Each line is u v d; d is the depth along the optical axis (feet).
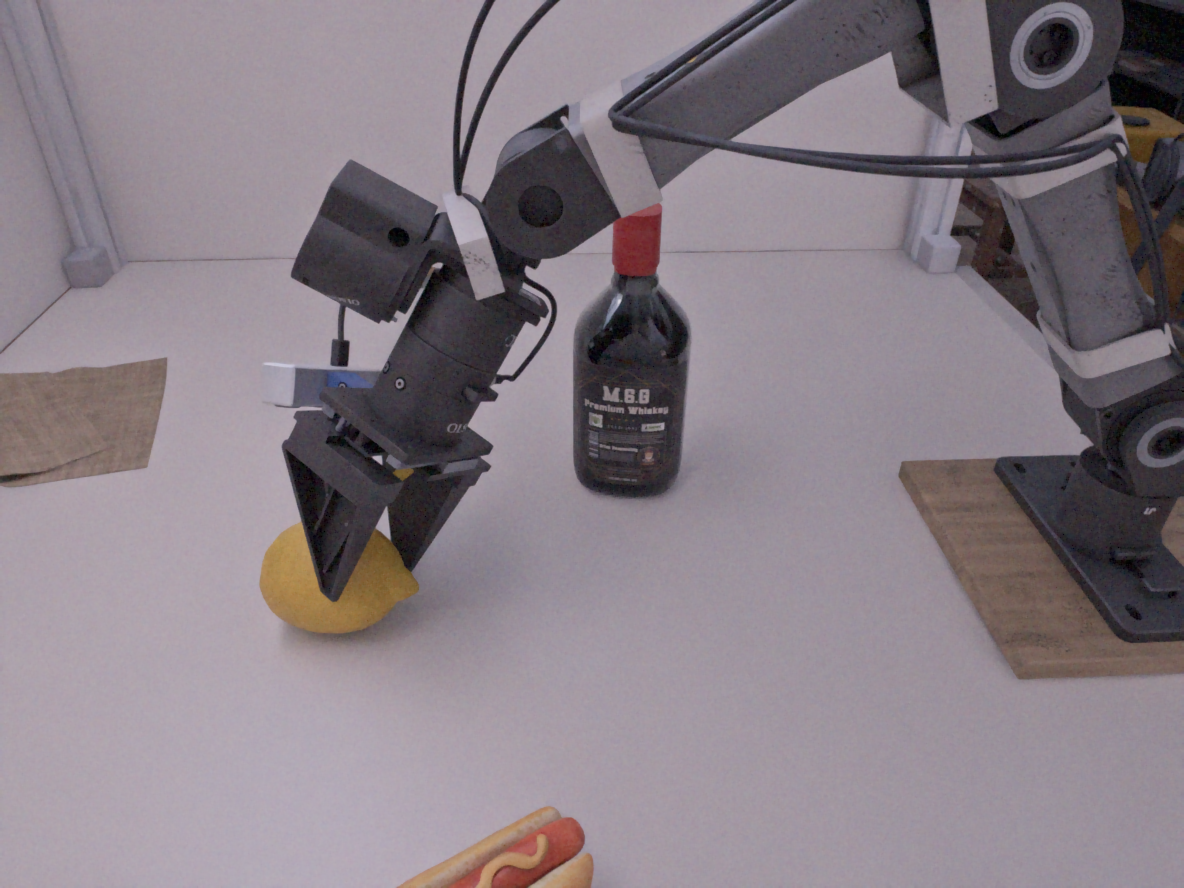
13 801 1.495
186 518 2.144
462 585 1.953
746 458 2.373
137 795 1.508
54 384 2.627
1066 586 1.880
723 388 2.686
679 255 3.585
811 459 2.371
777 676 1.740
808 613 1.886
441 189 3.408
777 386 2.699
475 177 3.388
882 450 2.409
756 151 1.154
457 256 1.516
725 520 2.151
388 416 1.628
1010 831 1.461
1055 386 2.710
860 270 3.468
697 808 1.496
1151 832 1.459
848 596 1.931
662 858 1.420
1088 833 1.458
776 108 1.393
